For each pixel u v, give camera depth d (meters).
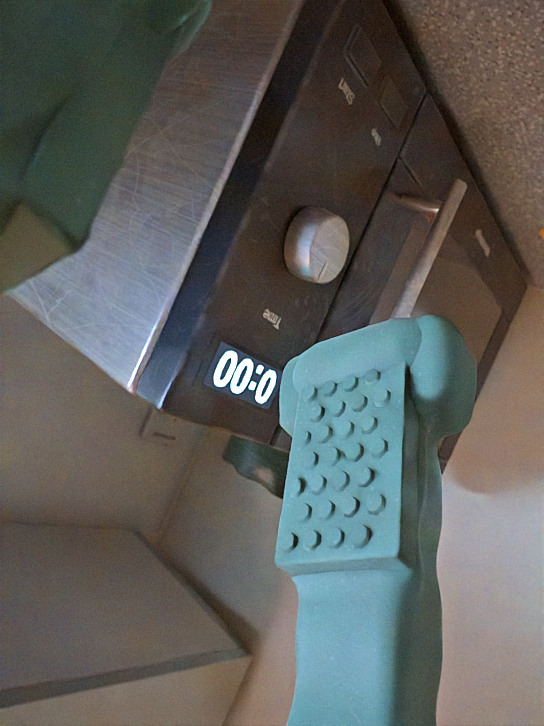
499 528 0.716
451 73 0.401
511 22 0.327
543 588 0.674
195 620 0.810
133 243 0.374
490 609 0.701
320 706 0.075
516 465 0.722
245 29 0.358
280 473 0.658
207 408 0.351
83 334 0.383
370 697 0.072
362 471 0.084
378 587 0.078
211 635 0.795
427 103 0.409
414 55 0.403
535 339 0.744
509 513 0.714
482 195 0.557
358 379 0.095
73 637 0.639
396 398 0.088
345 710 0.073
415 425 0.089
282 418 0.104
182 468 1.016
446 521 0.756
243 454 0.670
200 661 0.725
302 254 0.341
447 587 0.736
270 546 0.904
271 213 0.334
